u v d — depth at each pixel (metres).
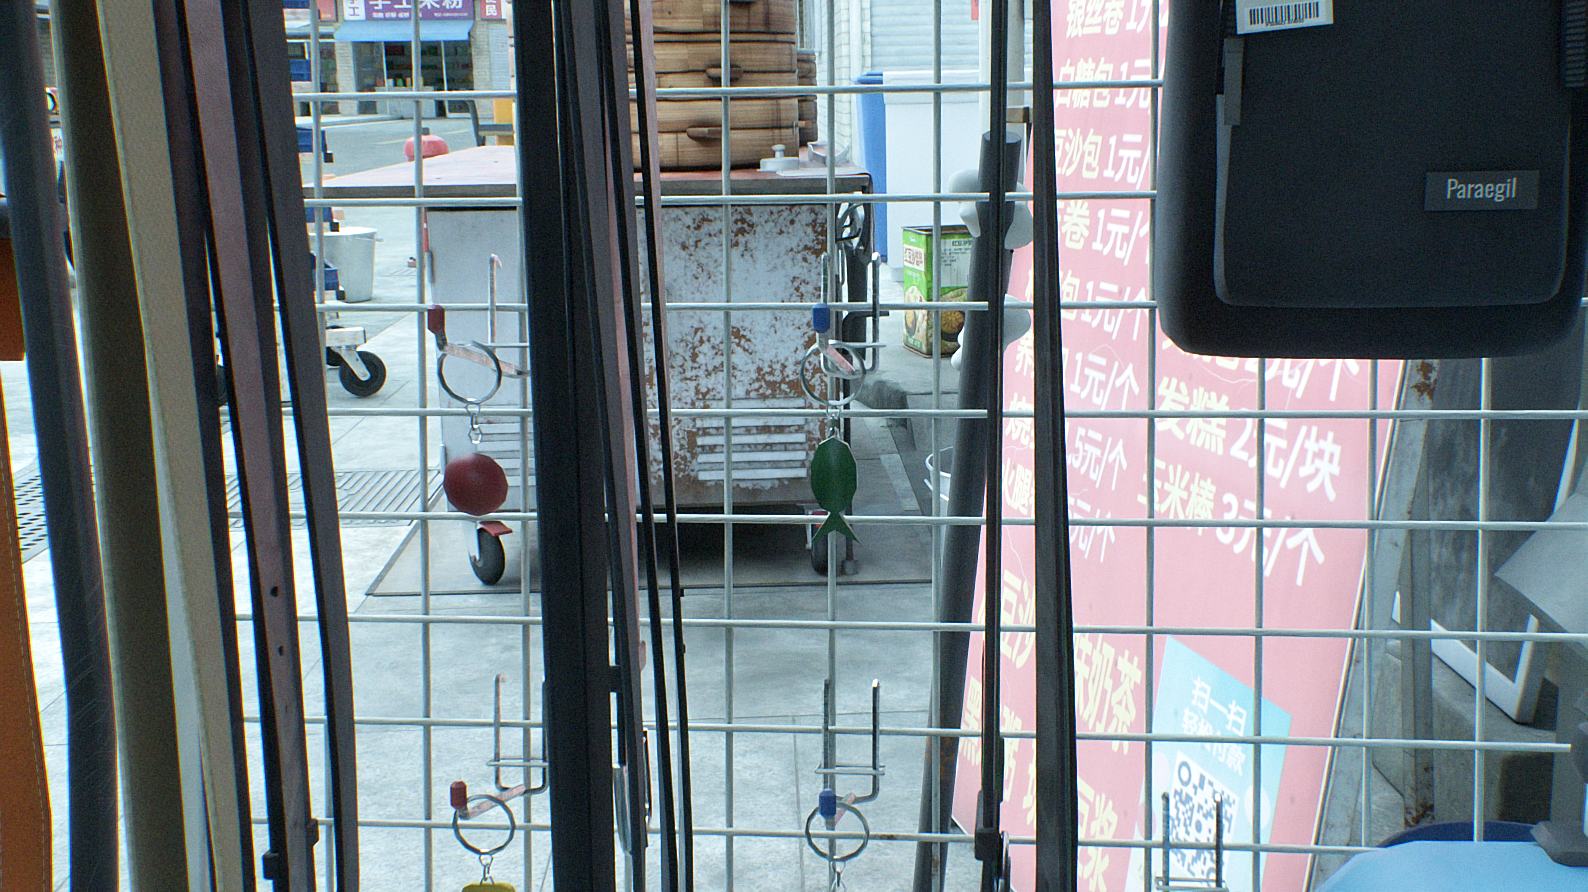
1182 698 1.436
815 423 2.877
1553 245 0.644
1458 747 0.780
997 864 0.675
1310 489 1.277
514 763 0.823
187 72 0.642
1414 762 1.641
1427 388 1.187
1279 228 0.645
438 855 1.913
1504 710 1.812
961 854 1.888
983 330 0.848
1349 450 1.233
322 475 0.744
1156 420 1.519
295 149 0.731
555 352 0.611
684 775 0.733
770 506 3.447
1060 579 0.588
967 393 0.867
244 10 0.688
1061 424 0.683
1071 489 1.676
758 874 1.849
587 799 0.679
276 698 0.694
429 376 5.127
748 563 3.038
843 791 2.062
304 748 0.784
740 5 2.899
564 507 0.625
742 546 3.151
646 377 2.846
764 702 2.363
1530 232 0.641
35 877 0.986
